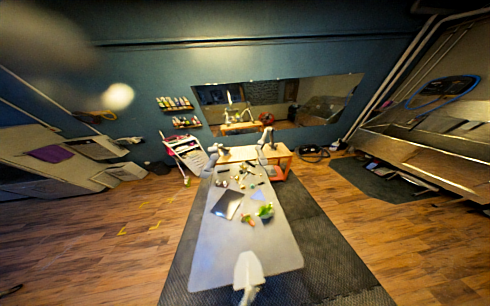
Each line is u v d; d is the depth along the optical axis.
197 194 1.694
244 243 0.547
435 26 1.240
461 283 0.801
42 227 1.414
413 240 1.033
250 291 0.390
